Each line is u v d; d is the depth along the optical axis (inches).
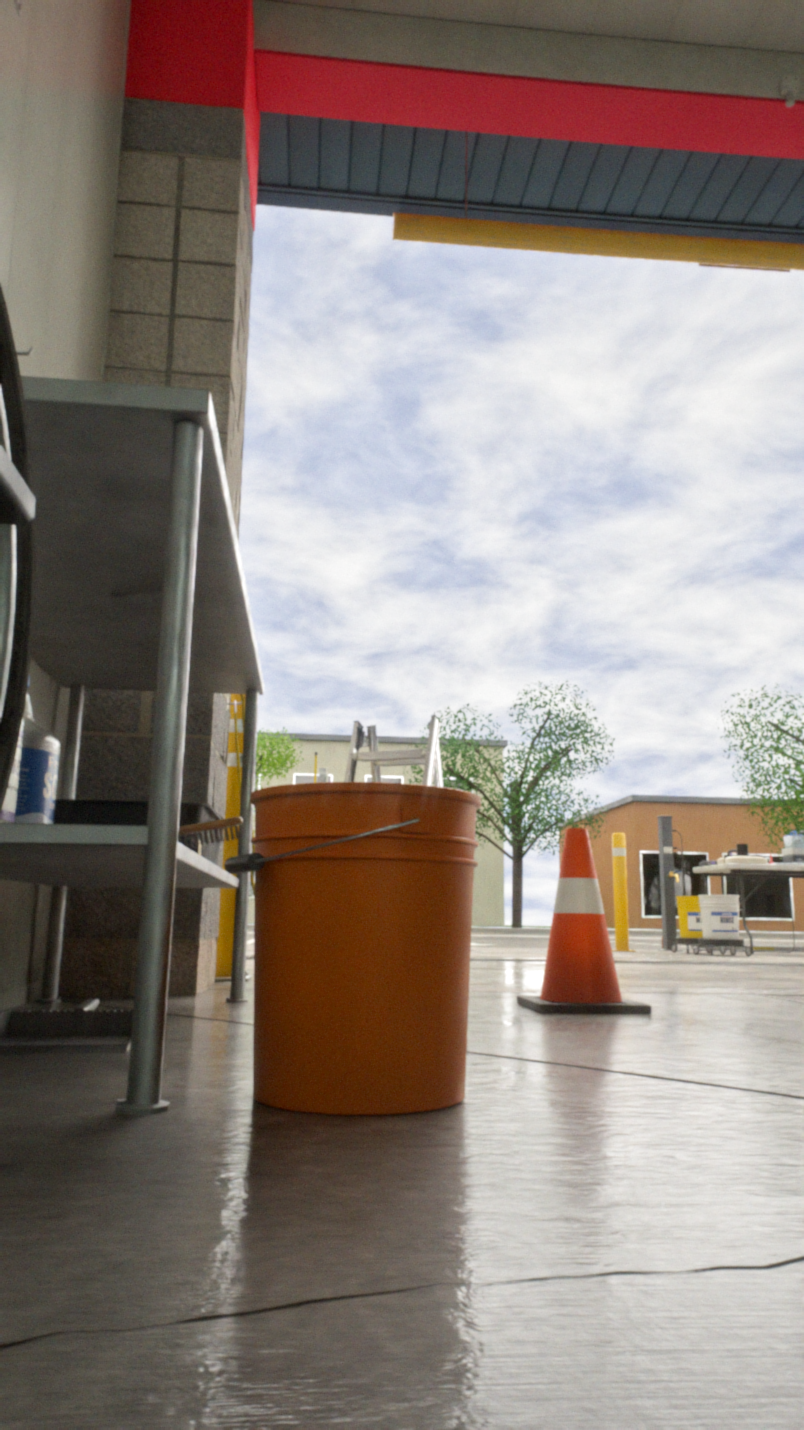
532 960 236.00
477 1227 27.90
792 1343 20.74
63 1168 34.04
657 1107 46.71
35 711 99.84
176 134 133.69
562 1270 24.61
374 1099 43.59
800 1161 36.65
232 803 143.54
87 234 115.61
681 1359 19.82
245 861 46.30
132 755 116.19
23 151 91.42
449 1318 21.56
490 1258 25.38
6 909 92.75
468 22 166.58
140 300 128.37
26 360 93.37
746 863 330.30
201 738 117.63
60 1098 47.16
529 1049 67.23
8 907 93.33
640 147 168.62
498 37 151.63
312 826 45.98
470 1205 30.02
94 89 117.86
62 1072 55.09
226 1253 25.52
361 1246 26.15
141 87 134.32
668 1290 23.46
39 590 77.26
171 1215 28.72
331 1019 44.20
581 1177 33.56
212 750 121.09
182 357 127.34
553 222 185.15
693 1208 30.22
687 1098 49.34
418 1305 22.25
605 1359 19.73
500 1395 18.17
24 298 92.38
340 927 44.81
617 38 153.81
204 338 128.09
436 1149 37.27
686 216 184.55
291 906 45.89
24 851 50.75
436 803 46.93
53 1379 18.68
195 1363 19.31
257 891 48.48
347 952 44.59
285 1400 17.88
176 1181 32.40
